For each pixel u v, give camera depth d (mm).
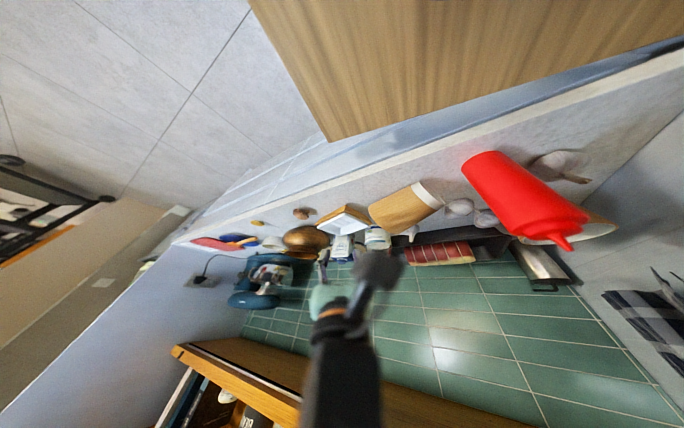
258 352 672
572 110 176
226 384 461
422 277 634
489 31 158
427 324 532
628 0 138
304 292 874
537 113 185
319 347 91
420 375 465
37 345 1105
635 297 221
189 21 618
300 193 382
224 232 598
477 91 202
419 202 254
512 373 393
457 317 508
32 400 458
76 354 528
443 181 288
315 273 926
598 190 283
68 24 644
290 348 707
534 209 151
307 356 650
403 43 168
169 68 753
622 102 167
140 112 950
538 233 151
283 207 405
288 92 812
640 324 217
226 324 875
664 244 226
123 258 1514
